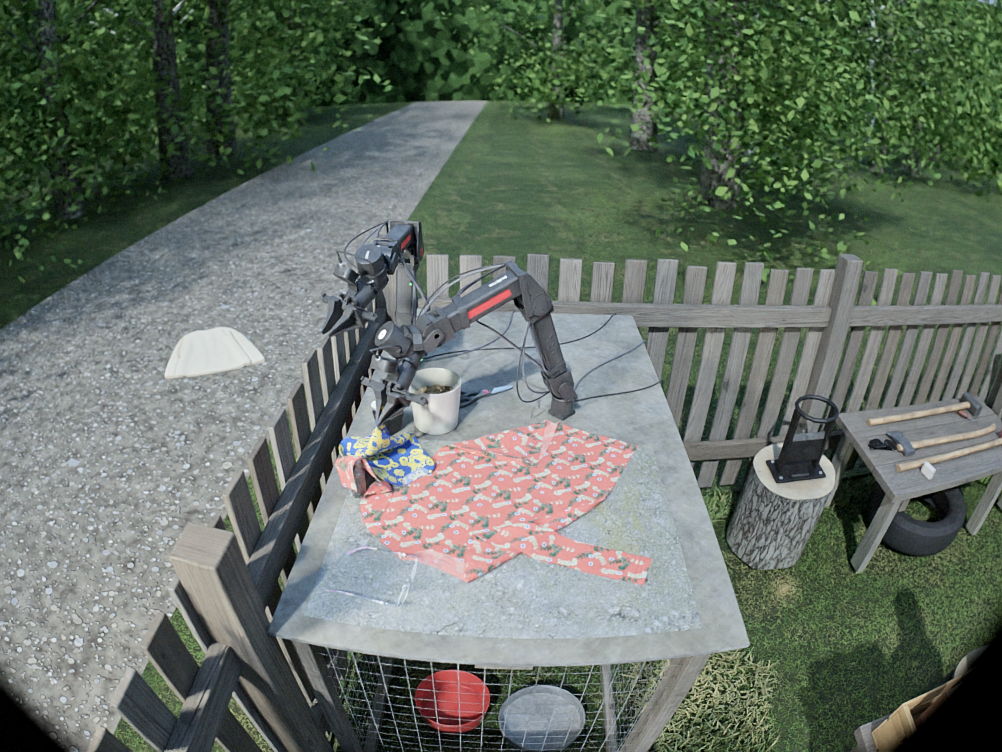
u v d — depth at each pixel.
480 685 1.538
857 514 2.249
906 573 1.784
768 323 2.188
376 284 1.351
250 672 0.794
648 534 1.094
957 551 1.785
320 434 1.407
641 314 2.206
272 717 0.868
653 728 0.952
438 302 2.238
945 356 2.234
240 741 0.765
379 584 0.969
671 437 1.424
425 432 1.451
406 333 1.281
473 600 0.941
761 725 1.292
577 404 1.589
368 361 1.889
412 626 0.876
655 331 2.268
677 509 1.162
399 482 1.248
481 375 1.741
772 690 1.431
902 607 1.607
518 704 1.512
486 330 2.030
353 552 1.033
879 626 1.558
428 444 1.410
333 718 0.993
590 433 1.453
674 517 1.138
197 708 0.619
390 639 0.844
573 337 1.983
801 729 1.219
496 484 1.266
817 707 1.290
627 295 2.225
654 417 1.516
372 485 1.219
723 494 2.473
